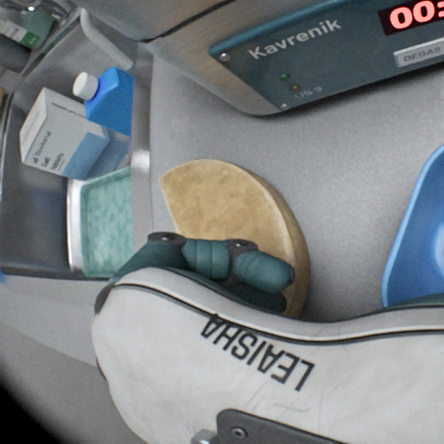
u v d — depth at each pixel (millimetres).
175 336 54
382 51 160
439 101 192
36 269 477
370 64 170
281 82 176
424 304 54
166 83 294
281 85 179
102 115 426
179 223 210
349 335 51
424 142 191
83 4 105
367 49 157
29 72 494
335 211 202
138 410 55
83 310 276
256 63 156
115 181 553
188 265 112
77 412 763
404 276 108
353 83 187
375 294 179
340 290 188
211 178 211
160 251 100
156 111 289
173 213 215
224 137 250
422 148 190
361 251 190
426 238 146
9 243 443
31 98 555
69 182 627
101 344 58
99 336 58
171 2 113
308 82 180
